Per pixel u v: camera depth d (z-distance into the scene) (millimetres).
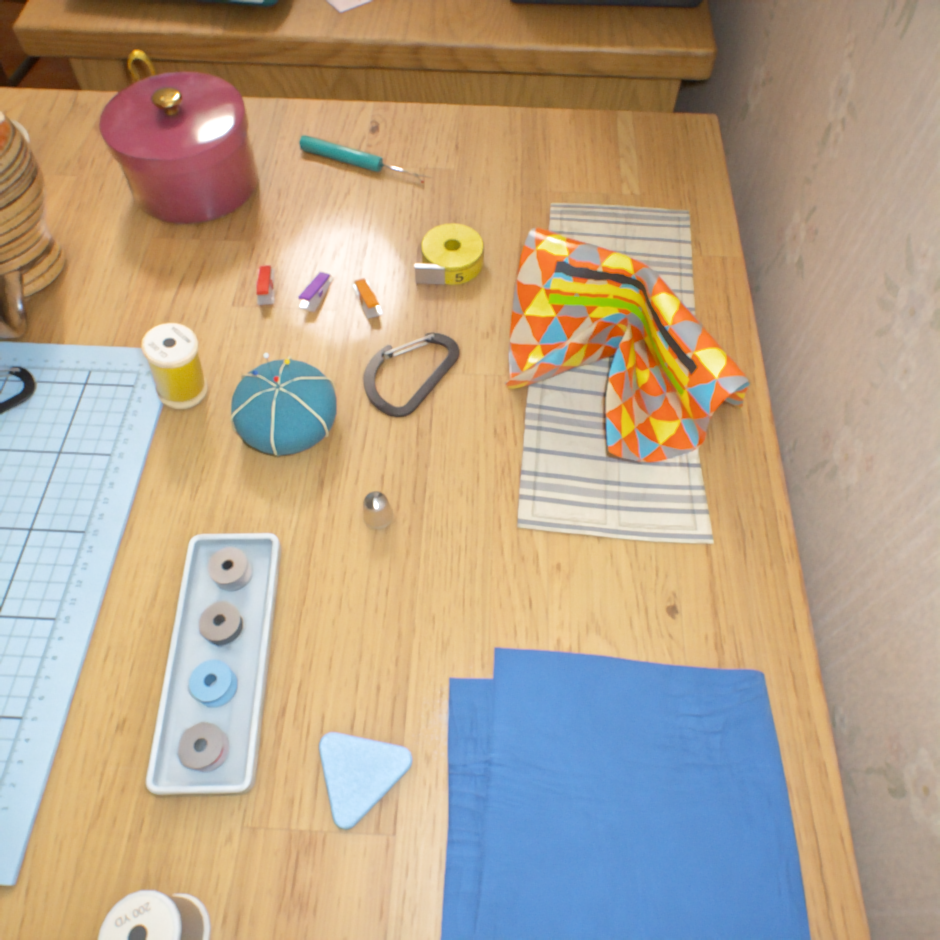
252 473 448
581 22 663
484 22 661
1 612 400
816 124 503
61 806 356
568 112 623
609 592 412
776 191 569
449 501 440
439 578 416
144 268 531
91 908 336
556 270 448
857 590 421
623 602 409
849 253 448
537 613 406
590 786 361
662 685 385
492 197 570
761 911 332
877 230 417
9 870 340
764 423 469
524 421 468
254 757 359
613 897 337
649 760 367
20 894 338
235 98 533
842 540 441
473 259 516
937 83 366
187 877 342
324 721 377
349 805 353
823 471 470
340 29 654
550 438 461
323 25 657
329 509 436
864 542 416
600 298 458
